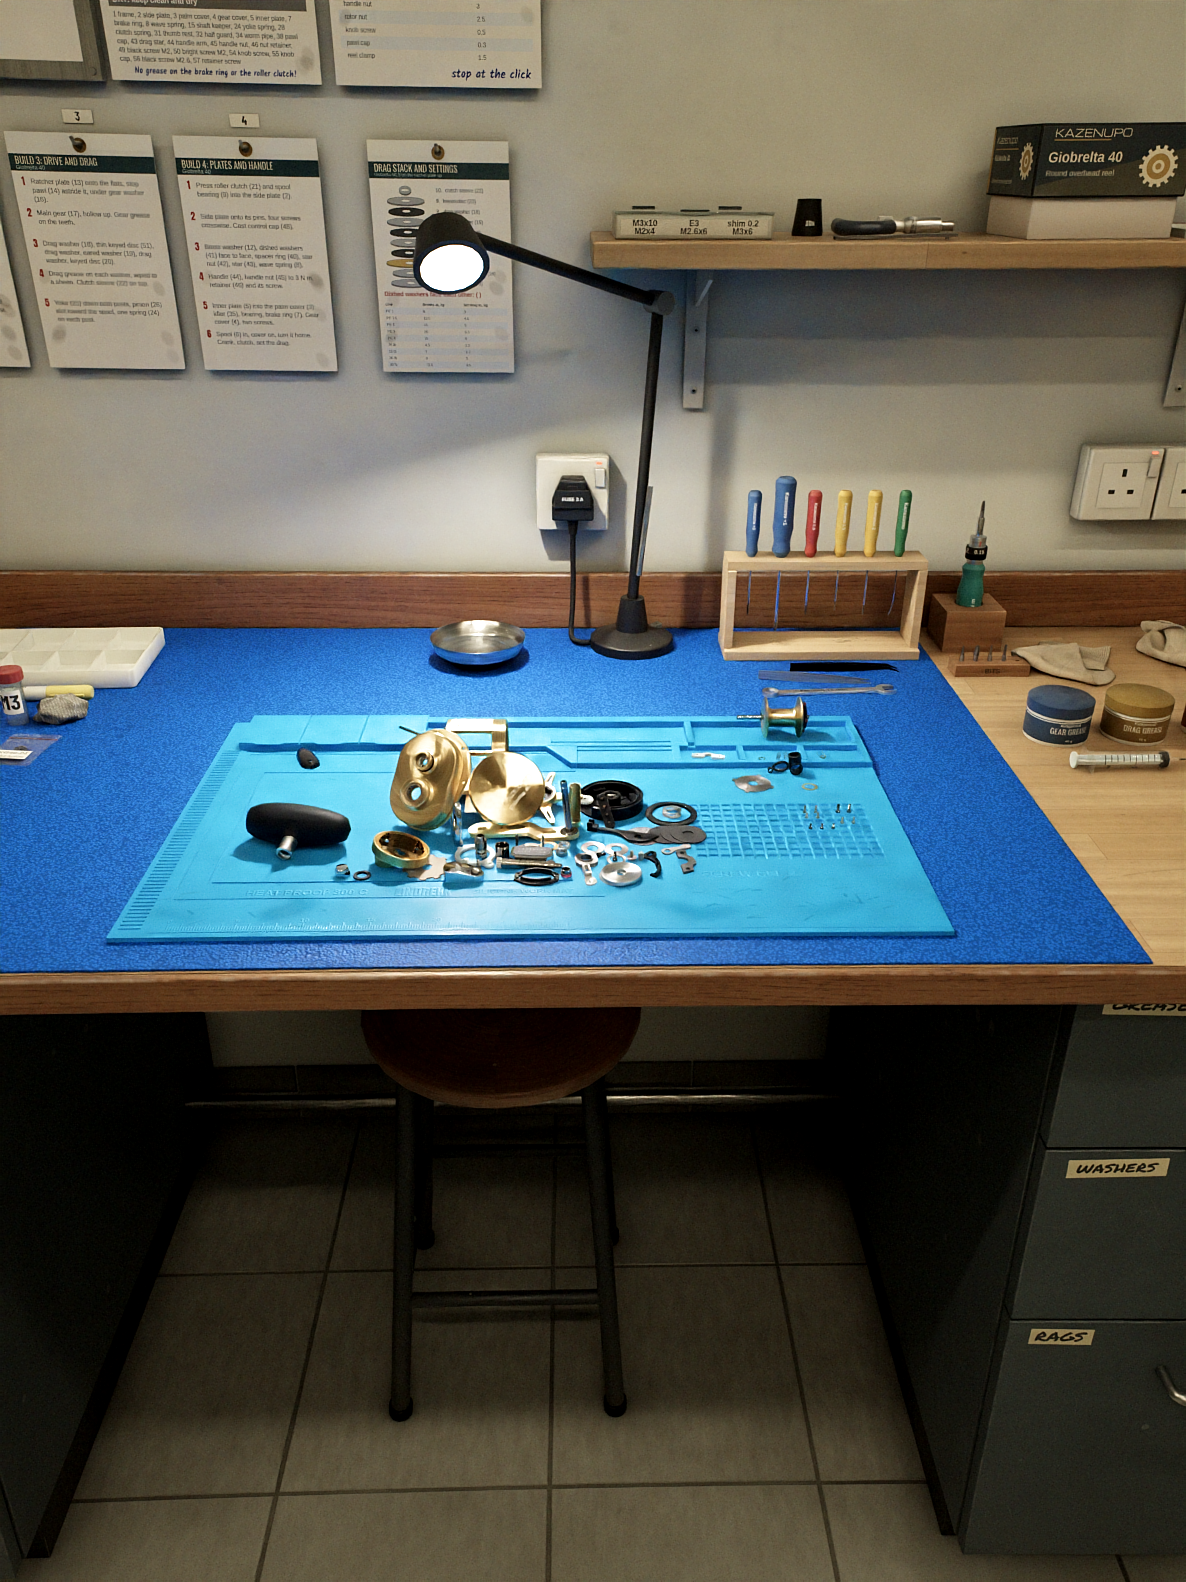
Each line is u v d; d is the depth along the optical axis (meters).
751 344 1.415
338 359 1.411
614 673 1.402
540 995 0.891
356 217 1.347
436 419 1.443
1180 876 1.014
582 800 1.098
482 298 1.375
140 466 1.460
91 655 1.400
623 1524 1.348
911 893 0.976
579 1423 1.453
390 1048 1.277
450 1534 1.338
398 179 1.321
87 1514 1.359
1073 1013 0.950
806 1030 1.858
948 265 1.210
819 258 1.204
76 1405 1.355
